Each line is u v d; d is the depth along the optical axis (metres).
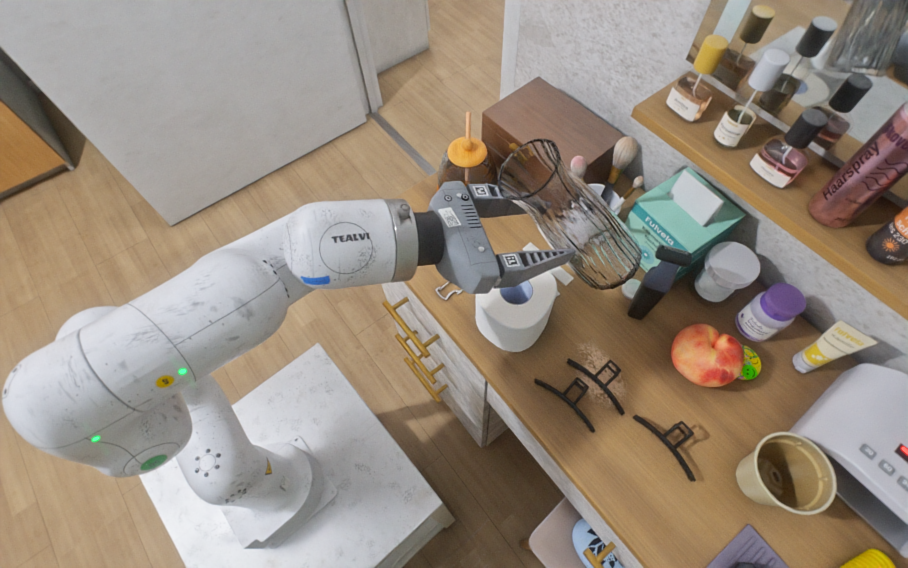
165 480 0.829
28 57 1.195
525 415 0.704
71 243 1.767
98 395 0.336
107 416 0.345
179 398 0.445
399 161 1.946
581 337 0.762
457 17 2.395
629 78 0.799
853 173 0.510
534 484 1.365
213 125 1.623
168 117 1.511
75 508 1.343
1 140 1.698
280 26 1.536
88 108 1.354
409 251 0.420
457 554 1.284
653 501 0.649
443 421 1.451
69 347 0.339
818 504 0.577
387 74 2.197
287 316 1.620
